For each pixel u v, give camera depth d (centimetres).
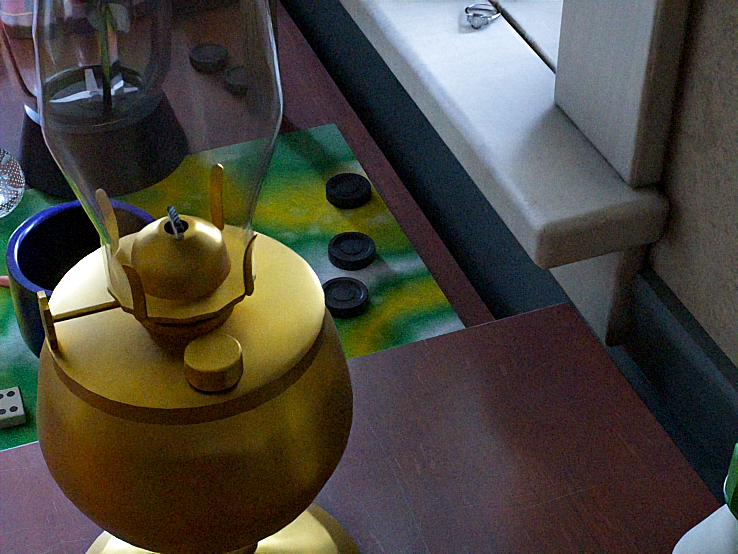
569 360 69.1
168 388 44.2
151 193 92.4
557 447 64.6
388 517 61.4
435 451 64.4
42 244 79.2
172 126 94.2
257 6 93.9
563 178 66.9
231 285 45.5
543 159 68.1
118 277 45.8
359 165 94.8
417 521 61.3
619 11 62.9
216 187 46.9
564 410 66.5
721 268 63.9
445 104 72.3
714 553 44.0
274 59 96.9
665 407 71.9
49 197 92.0
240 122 99.5
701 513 61.6
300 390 45.9
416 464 63.8
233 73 103.2
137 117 91.2
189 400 43.8
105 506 46.2
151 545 47.5
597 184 66.5
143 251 44.8
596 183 66.6
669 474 63.4
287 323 46.5
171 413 43.8
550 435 65.2
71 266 81.6
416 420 66.0
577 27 67.2
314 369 46.5
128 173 91.6
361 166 95.4
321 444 47.3
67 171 91.0
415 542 60.4
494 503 62.1
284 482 46.4
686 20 60.7
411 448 64.6
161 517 45.7
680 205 66.1
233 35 108.7
